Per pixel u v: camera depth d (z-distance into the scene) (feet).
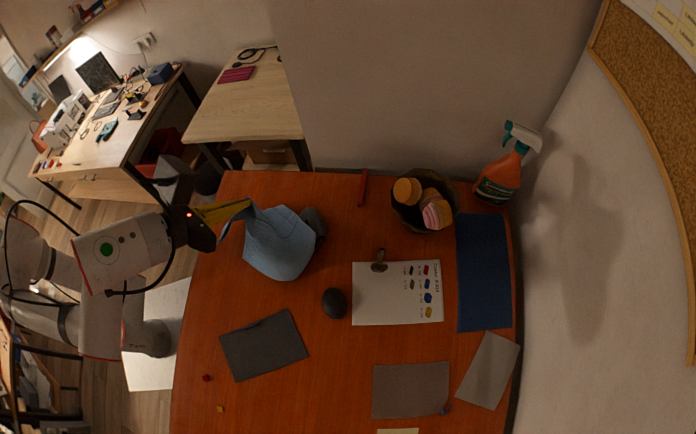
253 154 4.214
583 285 1.058
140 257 0.942
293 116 2.843
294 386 1.687
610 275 0.831
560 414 0.864
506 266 1.863
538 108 1.455
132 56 3.807
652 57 0.353
